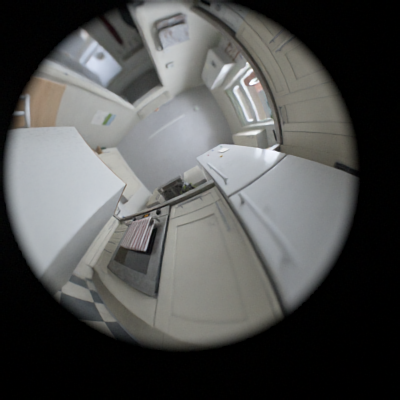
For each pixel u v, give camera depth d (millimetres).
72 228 85
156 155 2141
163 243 338
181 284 127
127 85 1166
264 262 77
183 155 2131
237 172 439
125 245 310
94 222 215
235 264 122
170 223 457
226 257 162
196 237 300
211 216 360
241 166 457
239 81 655
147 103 1243
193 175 1496
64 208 91
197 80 1110
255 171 341
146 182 2520
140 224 450
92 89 283
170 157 2161
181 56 428
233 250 167
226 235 231
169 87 1071
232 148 787
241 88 746
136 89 1309
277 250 63
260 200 215
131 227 464
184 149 2063
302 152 180
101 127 922
